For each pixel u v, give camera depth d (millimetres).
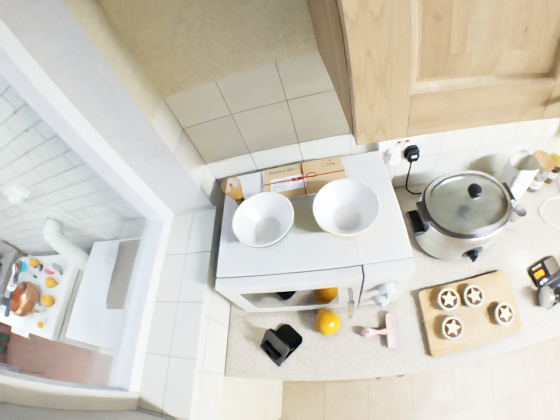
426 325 565
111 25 472
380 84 248
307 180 675
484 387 872
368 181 609
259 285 574
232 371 717
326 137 710
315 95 604
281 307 720
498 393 808
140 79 562
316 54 516
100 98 528
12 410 266
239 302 695
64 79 483
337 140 714
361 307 684
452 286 584
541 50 150
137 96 546
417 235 631
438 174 767
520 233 558
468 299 531
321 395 1251
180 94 636
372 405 1110
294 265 568
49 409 348
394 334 588
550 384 648
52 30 387
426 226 609
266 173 742
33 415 285
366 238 534
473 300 520
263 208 654
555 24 122
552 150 551
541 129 507
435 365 510
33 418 272
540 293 432
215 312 745
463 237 522
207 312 700
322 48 420
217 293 778
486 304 511
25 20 360
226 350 768
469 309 529
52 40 405
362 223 535
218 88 615
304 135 714
